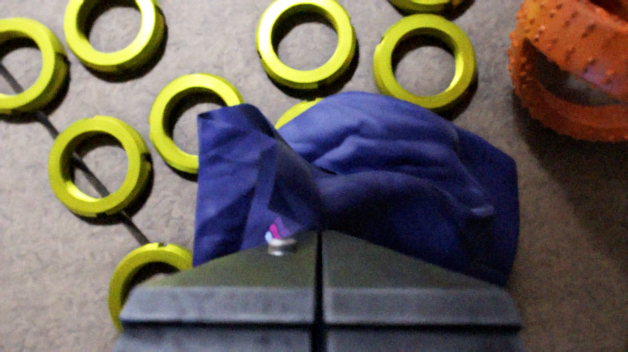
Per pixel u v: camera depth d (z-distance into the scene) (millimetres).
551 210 214
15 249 222
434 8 218
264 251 87
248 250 88
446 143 195
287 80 216
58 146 217
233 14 229
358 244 101
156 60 228
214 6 230
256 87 225
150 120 216
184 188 222
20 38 232
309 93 224
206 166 192
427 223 178
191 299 51
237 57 227
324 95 223
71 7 223
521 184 216
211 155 190
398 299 51
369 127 204
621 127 192
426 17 216
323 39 226
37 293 220
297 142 210
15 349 218
